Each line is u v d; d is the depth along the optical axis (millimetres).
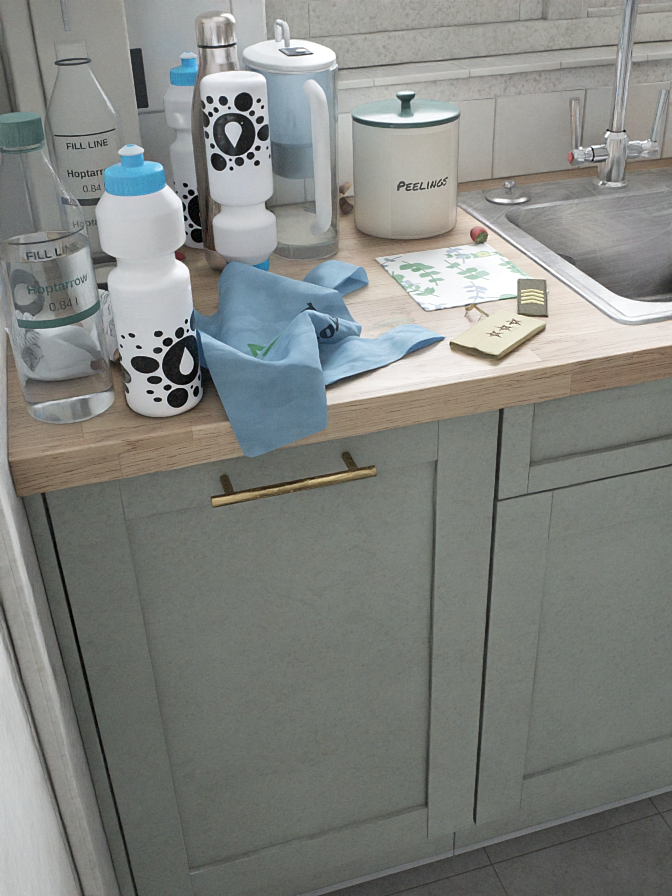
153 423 901
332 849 1324
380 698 1213
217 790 1210
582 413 1079
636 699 1368
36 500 926
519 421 1049
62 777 731
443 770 1308
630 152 1449
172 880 1259
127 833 1190
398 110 1270
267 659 1125
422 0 1462
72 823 758
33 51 1107
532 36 1517
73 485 884
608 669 1317
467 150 1491
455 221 1342
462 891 1469
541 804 1414
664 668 1352
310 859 1321
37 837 618
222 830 1251
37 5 1084
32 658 668
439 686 1222
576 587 1217
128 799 1161
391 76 1399
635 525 1193
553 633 1247
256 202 1098
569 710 1336
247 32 1314
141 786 1157
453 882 1483
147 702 1093
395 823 1336
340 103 1406
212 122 1053
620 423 1103
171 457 899
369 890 1476
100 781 1133
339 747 1236
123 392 956
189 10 1279
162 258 840
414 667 1203
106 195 816
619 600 1253
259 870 1301
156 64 1300
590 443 1105
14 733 604
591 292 1122
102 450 875
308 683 1163
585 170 1559
